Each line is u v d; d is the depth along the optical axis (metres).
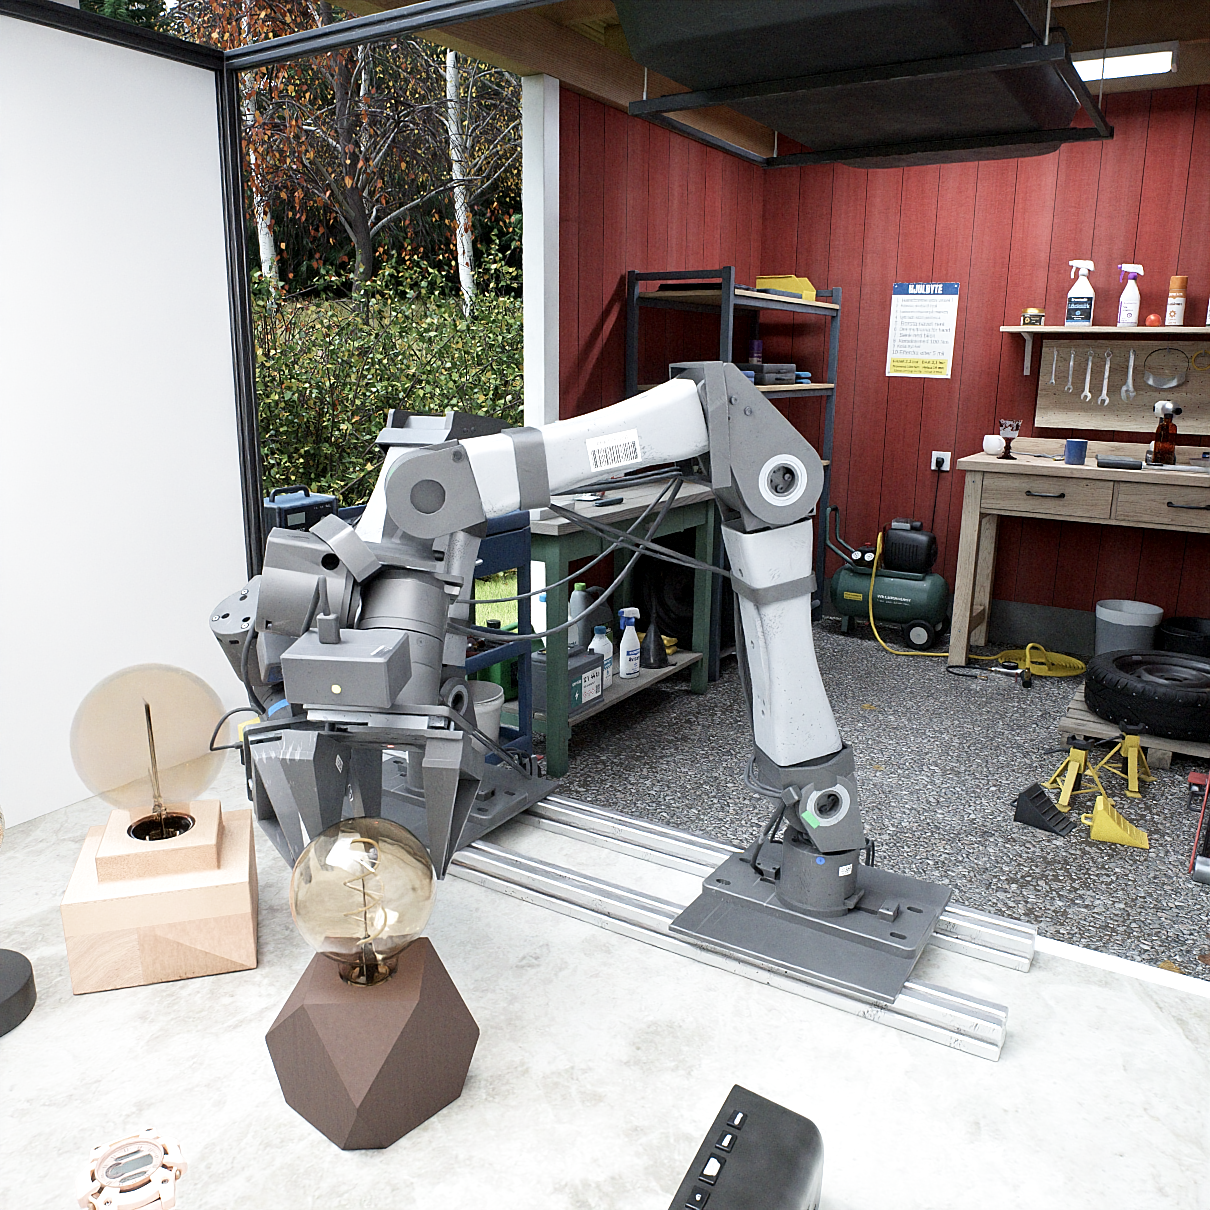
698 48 2.011
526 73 3.244
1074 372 4.216
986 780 3.087
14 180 0.973
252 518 1.260
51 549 1.060
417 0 2.731
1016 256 4.275
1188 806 2.736
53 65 0.989
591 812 1.057
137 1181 0.509
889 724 3.563
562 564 2.936
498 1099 0.678
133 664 1.163
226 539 1.253
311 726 0.767
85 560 1.095
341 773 0.708
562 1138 0.644
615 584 0.843
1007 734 3.473
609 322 3.857
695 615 3.811
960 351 4.480
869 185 4.553
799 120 2.606
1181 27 3.277
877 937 0.794
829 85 2.159
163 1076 0.694
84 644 1.107
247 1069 0.703
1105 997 0.790
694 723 3.559
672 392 0.699
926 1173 0.616
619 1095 0.683
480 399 5.703
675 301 4.168
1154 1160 0.623
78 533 1.084
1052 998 0.790
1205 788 3.029
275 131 9.914
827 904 0.823
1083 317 4.070
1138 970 0.831
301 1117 0.658
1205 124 3.807
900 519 4.533
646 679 3.499
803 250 4.780
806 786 0.785
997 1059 0.715
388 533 0.734
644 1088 0.690
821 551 4.888
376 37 1.027
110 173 1.057
